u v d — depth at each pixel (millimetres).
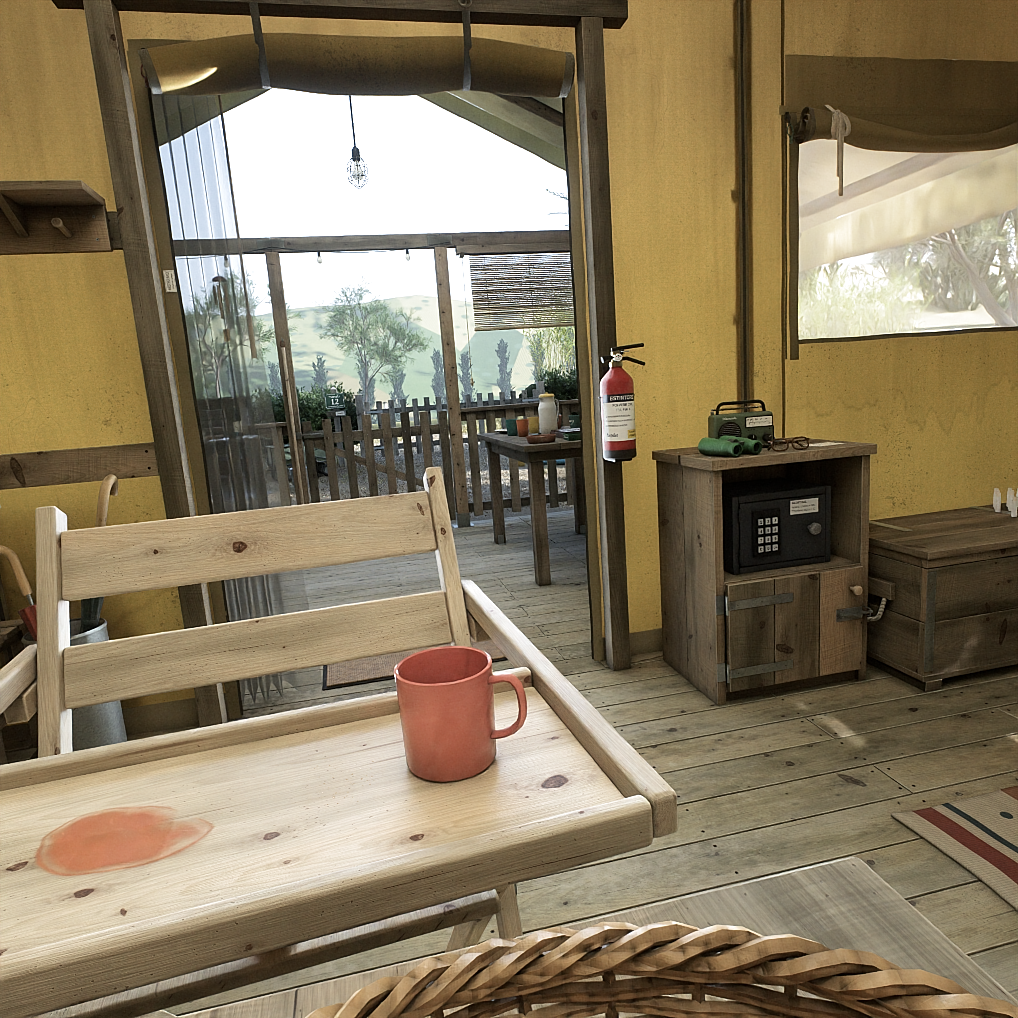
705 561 2117
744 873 1416
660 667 2461
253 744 557
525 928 1314
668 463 2298
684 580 2275
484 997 222
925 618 2085
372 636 861
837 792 1662
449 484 5270
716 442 2065
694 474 2127
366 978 315
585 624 2961
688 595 2258
